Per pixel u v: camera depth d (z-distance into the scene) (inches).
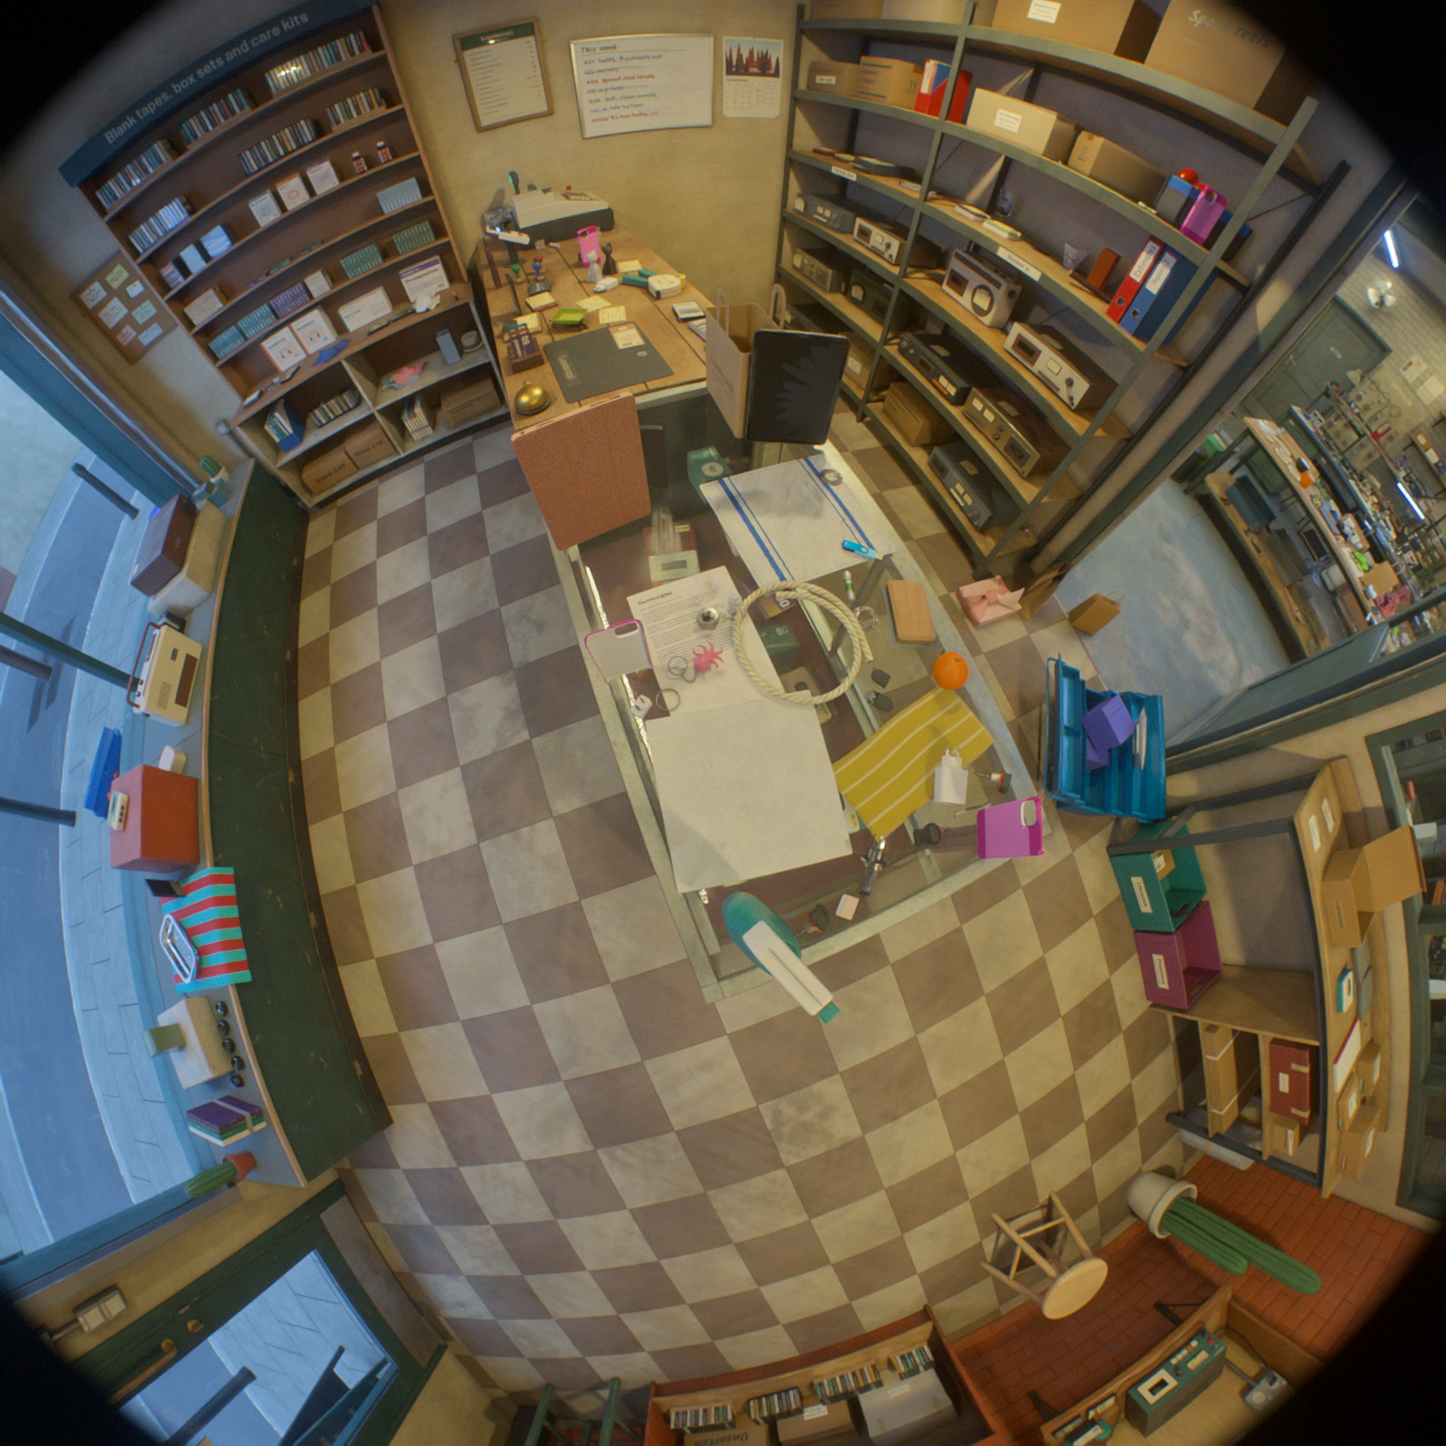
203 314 34.86
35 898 51.91
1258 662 67.63
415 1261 38.64
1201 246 15.20
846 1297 37.68
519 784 63.31
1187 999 42.41
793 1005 54.26
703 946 23.29
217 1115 24.83
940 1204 42.80
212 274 31.57
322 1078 40.80
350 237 41.40
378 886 58.93
